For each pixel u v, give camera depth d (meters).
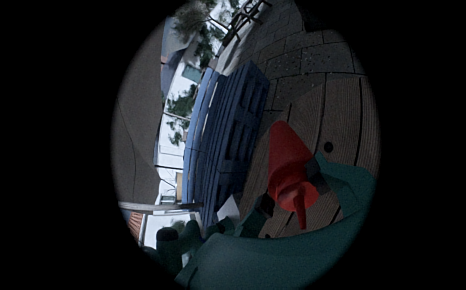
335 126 0.165
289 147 0.074
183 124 4.682
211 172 1.046
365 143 0.098
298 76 0.750
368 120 0.091
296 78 0.769
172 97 3.808
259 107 1.124
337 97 0.159
